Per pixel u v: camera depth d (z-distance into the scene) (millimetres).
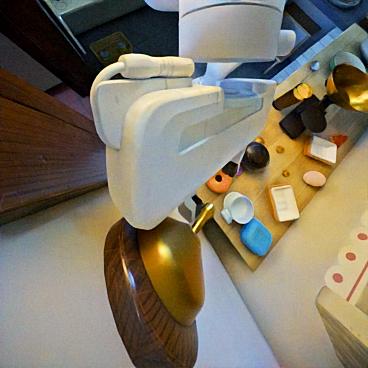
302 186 638
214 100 96
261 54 94
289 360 321
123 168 71
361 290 152
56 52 971
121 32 1580
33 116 86
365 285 154
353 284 159
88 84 1368
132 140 64
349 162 658
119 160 73
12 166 54
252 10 83
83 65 1175
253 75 1818
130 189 69
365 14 1010
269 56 98
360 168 597
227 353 138
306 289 399
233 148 141
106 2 1575
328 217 519
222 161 128
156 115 66
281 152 650
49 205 66
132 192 68
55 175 71
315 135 714
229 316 222
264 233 527
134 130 63
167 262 81
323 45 1228
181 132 80
